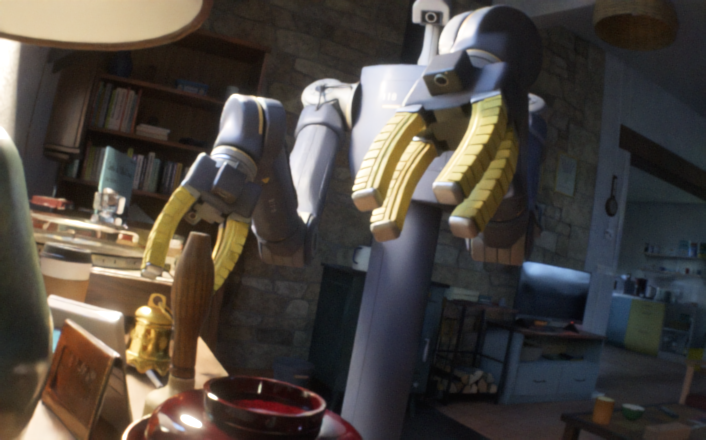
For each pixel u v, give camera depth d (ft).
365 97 4.071
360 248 9.853
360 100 4.103
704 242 24.532
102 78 8.439
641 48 7.349
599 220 15.083
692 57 13.513
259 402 0.820
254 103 2.237
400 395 3.930
